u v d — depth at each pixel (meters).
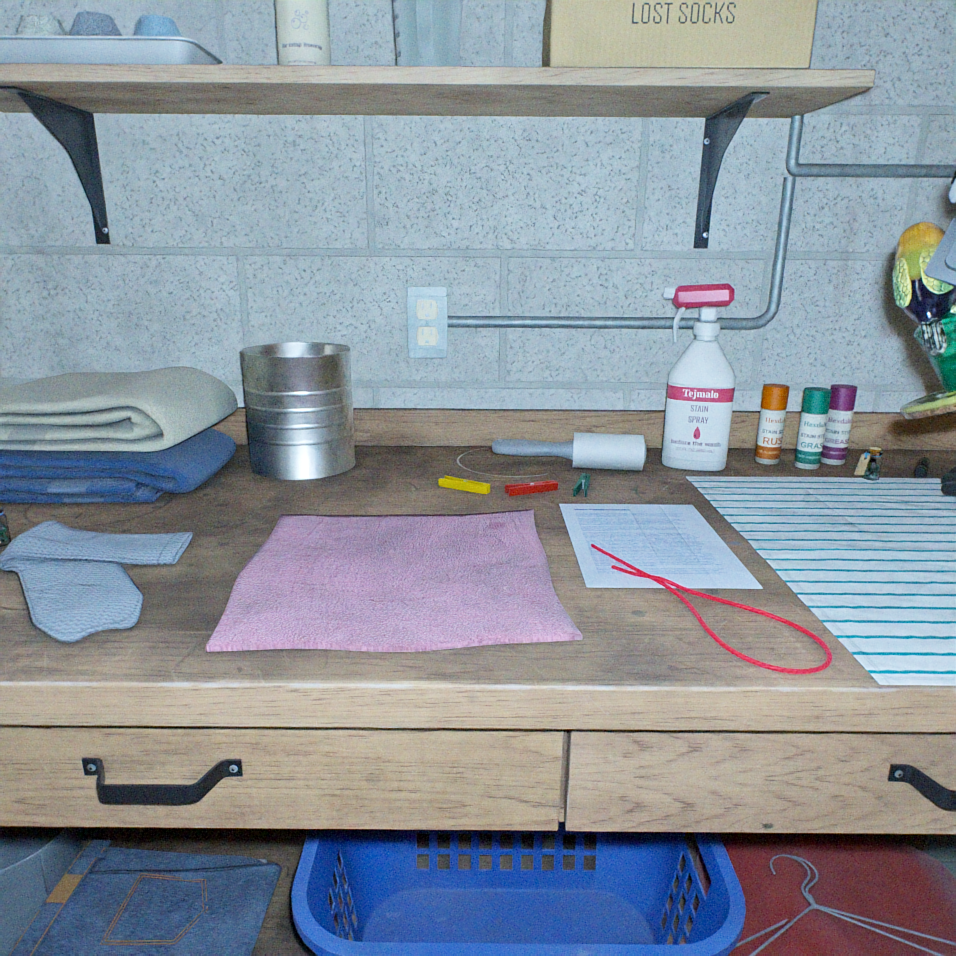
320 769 0.612
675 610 0.657
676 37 0.842
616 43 0.846
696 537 0.821
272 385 0.980
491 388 1.187
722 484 1.007
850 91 0.879
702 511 0.905
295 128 1.072
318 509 0.903
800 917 1.039
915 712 0.547
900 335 1.160
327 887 0.988
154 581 0.706
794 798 0.620
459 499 0.942
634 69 0.850
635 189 1.096
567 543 0.804
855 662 0.576
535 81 0.854
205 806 0.624
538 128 1.072
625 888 1.183
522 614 0.637
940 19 1.029
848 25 1.031
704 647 0.596
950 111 1.066
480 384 1.187
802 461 1.083
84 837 1.276
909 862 1.159
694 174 1.090
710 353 1.027
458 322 1.124
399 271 1.132
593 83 0.855
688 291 1.018
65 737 0.604
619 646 0.597
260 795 0.620
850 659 0.580
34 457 0.900
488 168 1.088
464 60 1.046
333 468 1.036
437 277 1.134
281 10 0.908
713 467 1.065
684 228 1.113
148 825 0.630
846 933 1.035
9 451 0.908
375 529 0.827
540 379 1.182
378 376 1.180
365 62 1.047
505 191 1.097
